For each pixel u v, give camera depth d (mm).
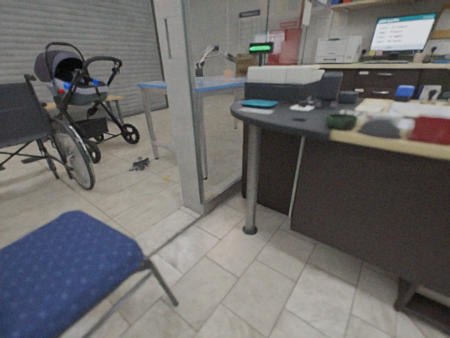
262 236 1295
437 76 2035
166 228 1374
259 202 1572
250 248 1215
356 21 2247
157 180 1930
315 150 799
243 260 1143
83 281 563
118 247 652
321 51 2161
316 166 823
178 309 924
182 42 974
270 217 1449
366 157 705
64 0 3048
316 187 859
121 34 3755
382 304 926
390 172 680
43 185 1891
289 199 1378
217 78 2298
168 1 929
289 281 1030
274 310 913
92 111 2611
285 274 1064
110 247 652
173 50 1025
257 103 1109
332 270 1079
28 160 2002
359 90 2089
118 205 1605
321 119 814
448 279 704
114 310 642
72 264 600
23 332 463
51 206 1610
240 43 5662
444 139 544
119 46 3795
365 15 2187
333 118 669
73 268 588
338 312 900
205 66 6655
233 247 1224
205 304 941
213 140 2866
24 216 1510
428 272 733
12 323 467
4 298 517
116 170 2125
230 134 3083
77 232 713
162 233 1334
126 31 3809
